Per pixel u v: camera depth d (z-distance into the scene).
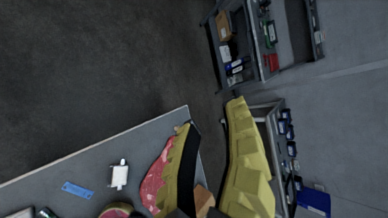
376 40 1.034
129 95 1.128
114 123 1.037
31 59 0.782
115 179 0.374
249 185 0.050
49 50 0.835
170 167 0.092
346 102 1.244
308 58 1.385
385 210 1.215
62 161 0.327
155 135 0.492
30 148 0.752
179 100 1.471
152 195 0.449
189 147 0.106
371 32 1.043
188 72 1.595
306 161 1.639
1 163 0.685
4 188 0.269
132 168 0.430
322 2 1.210
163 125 0.517
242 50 1.959
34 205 0.292
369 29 1.047
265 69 1.299
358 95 1.175
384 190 1.190
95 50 0.995
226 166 0.065
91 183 0.359
